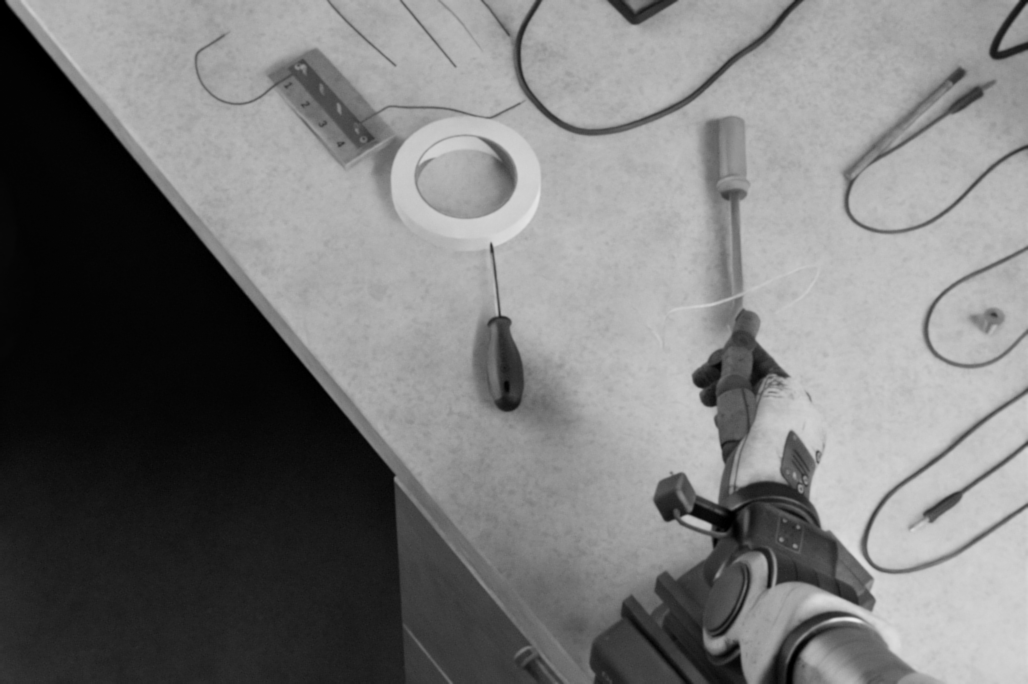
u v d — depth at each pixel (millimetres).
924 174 1783
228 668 2518
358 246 1734
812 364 1692
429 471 1639
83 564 2576
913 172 1783
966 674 1570
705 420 1666
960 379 1689
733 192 1749
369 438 1684
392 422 1658
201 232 1765
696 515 1305
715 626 1256
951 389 1685
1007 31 1858
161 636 2535
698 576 1444
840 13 1862
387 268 1724
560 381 1679
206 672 2515
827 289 1726
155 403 2684
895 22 1859
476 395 1671
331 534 2605
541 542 1613
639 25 1849
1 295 2629
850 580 1475
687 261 1735
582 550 1610
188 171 1764
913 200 1770
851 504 1634
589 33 1843
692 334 1703
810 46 1843
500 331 1675
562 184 1768
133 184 2841
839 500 1636
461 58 1827
